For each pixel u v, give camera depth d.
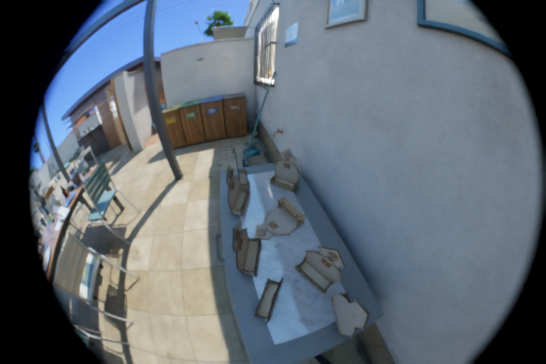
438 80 0.181
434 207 0.283
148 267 0.808
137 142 2.179
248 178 0.959
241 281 0.490
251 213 0.753
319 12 0.450
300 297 0.459
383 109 0.402
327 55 0.565
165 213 1.292
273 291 0.460
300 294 0.469
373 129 0.471
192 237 1.154
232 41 1.796
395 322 0.355
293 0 0.575
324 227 0.718
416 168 0.335
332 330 0.350
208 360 0.391
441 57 0.134
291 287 0.490
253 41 1.924
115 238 0.854
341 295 0.376
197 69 1.922
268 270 0.539
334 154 0.747
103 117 1.784
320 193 0.969
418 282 0.307
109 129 2.151
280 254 0.598
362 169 0.574
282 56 1.079
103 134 2.064
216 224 1.302
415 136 0.316
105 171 0.676
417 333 0.218
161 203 1.383
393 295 0.411
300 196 0.872
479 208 0.139
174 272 0.865
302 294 0.469
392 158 0.419
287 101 1.208
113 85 1.178
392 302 0.407
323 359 0.279
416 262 0.333
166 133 1.334
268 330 0.351
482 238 0.116
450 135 0.206
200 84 2.148
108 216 1.008
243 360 0.459
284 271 0.540
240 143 2.549
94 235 0.706
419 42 0.167
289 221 0.730
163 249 0.989
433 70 0.180
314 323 0.377
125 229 0.990
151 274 0.772
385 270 0.476
